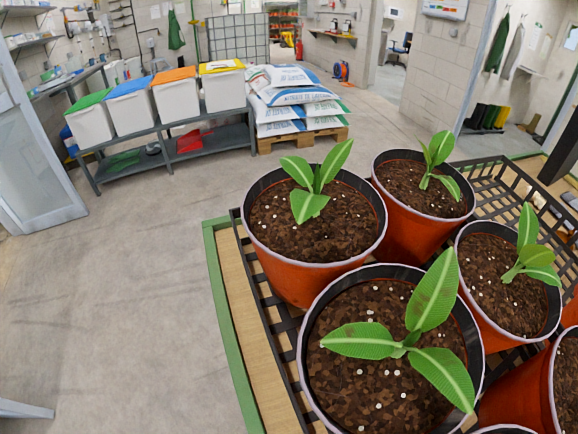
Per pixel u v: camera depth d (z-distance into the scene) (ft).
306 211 0.544
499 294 0.564
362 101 9.845
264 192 0.892
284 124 6.309
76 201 4.637
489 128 8.582
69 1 6.219
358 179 0.878
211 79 4.848
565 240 1.079
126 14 11.564
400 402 0.414
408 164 1.025
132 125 4.868
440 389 0.277
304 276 0.691
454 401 0.256
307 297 0.833
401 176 0.959
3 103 2.580
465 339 0.493
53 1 5.149
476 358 0.431
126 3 11.030
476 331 0.465
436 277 0.392
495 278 0.601
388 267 0.616
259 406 0.688
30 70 4.690
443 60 6.243
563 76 7.250
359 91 10.913
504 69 7.428
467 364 0.454
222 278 1.028
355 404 0.419
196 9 13.191
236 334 0.878
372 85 11.932
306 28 14.344
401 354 0.464
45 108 4.336
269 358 0.814
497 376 0.657
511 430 0.296
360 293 0.618
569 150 1.280
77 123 4.216
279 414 0.669
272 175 0.903
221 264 1.101
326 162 0.720
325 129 6.673
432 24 5.969
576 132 1.171
